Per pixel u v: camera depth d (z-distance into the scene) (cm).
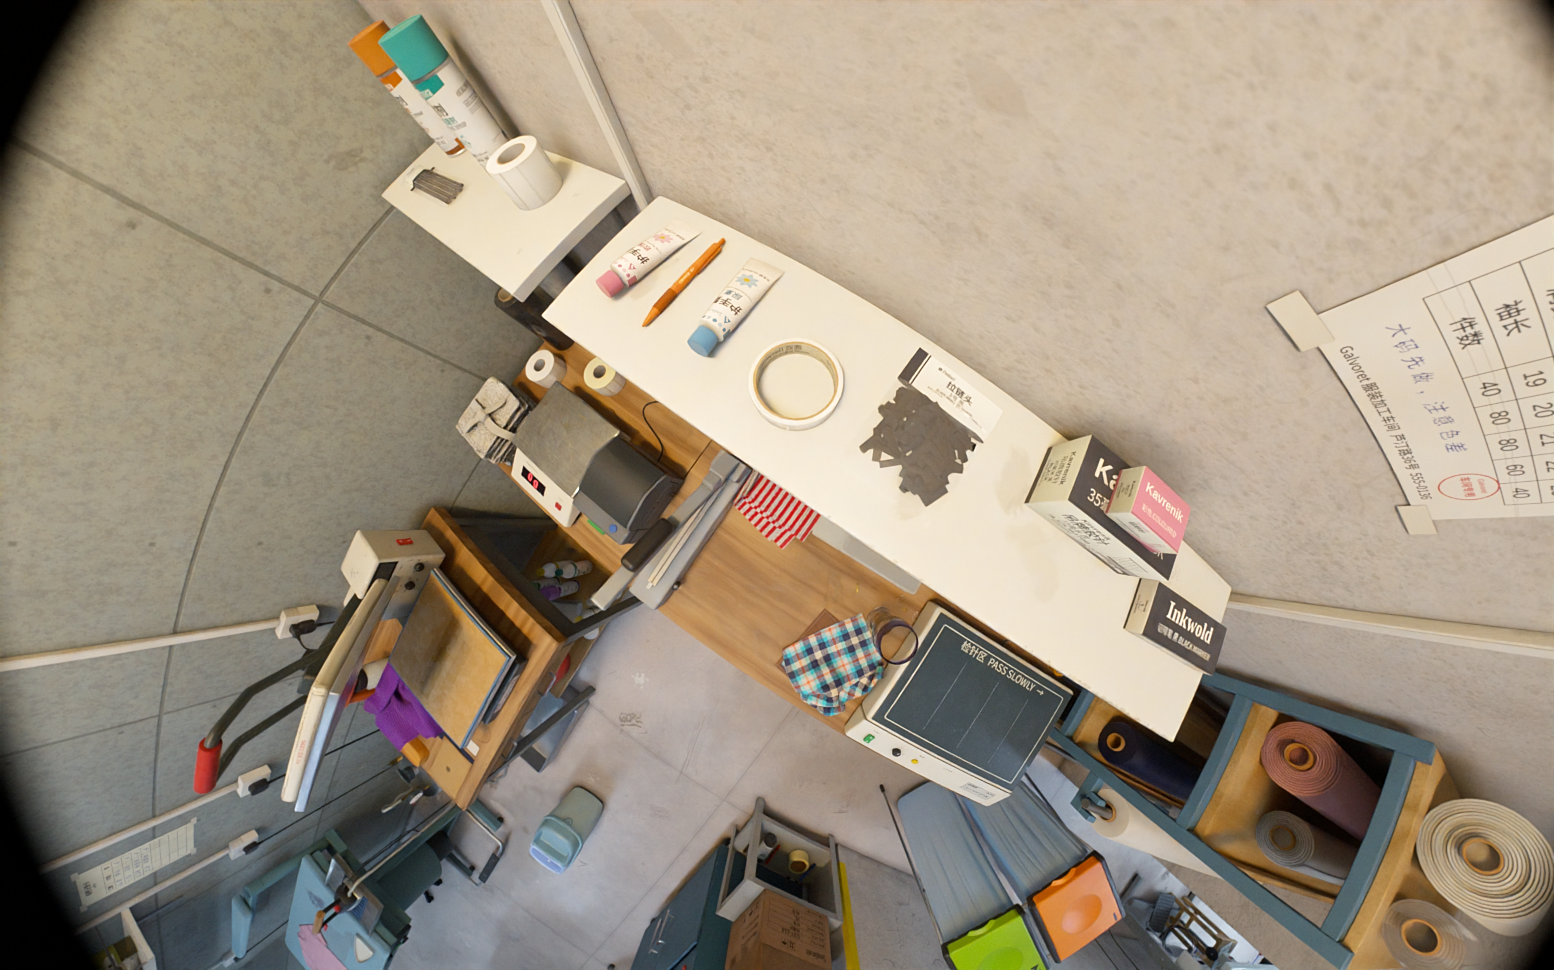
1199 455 20.3
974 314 25.3
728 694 146.3
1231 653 40.0
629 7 14.1
